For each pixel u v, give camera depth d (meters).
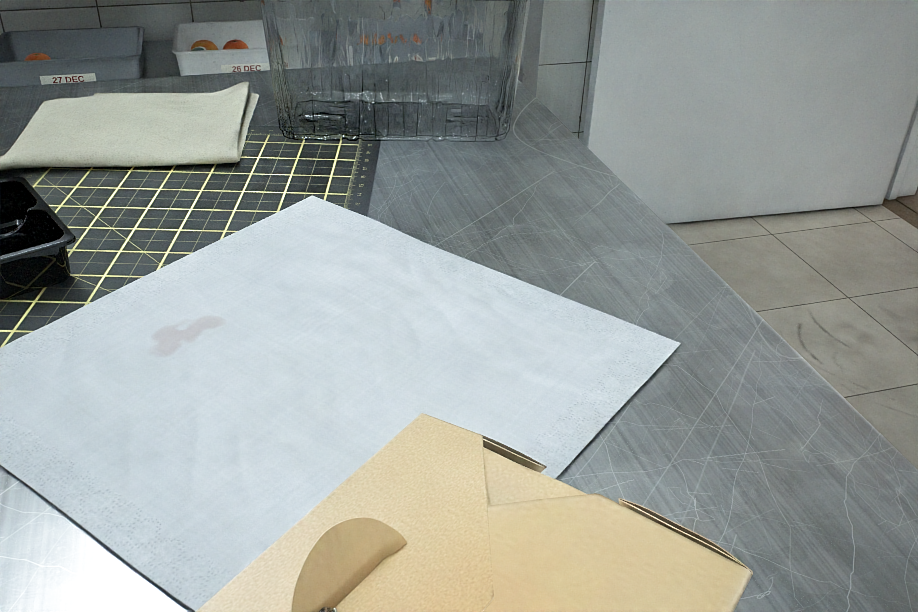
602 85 2.177
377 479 0.249
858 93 2.364
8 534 0.316
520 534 0.235
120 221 0.506
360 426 0.367
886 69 2.344
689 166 2.364
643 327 0.437
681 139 2.313
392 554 0.227
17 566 0.304
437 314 0.439
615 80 2.178
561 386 0.393
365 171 0.572
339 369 0.395
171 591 0.295
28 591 0.296
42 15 1.942
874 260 2.326
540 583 0.221
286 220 0.510
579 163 0.600
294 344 0.409
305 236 0.495
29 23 1.943
